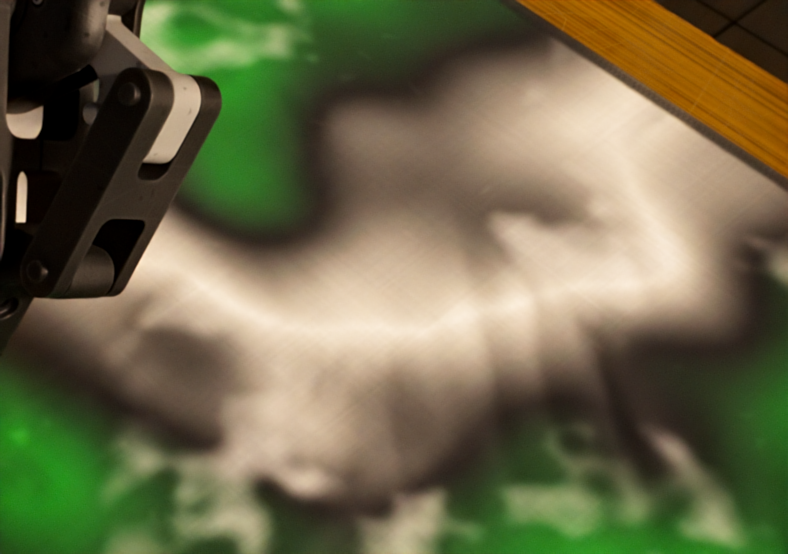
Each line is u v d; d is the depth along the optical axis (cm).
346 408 48.7
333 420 48.5
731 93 55.9
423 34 57.8
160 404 49.0
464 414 48.5
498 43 57.4
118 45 44.4
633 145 54.5
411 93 56.1
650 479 47.1
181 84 43.8
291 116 55.7
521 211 53.0
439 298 51.0
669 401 48.6
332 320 50.6
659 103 55.6
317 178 54.0
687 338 49.9
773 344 49.7
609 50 57.2
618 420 48.3
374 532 46.3
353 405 48.8
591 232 52.4
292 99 56.1
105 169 43.6
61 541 46.4
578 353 49.7
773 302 50.6
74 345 50.3
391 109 55.7
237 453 47.9
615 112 55.4
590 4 58.6
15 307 47.3
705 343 49.8
